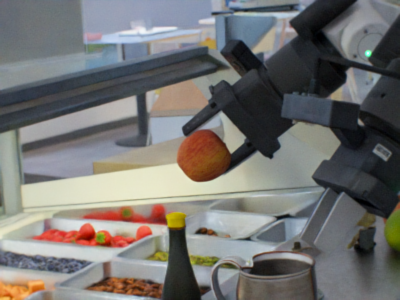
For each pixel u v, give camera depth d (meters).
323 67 1.393
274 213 2.086
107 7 8.808
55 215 2.336
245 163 2.148
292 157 2.098
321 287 1.436
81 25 2.051
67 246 2.109
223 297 1.230
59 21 2.011
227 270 1.767
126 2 8.992
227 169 1.475
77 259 2.080
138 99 7.640
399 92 1.100
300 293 1.162
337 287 1.432
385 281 1.445
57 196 2.382
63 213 2.325
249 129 1.436
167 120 3.390
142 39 7.282
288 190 2.095
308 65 1.395
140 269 1.832
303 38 1.398
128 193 2.293
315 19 1.390
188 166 1.430
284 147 2.102
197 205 2.164
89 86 1.831
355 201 1.107
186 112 3.380
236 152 1.483
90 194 2.339
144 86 1.870
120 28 8.932
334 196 1.138
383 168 1.087
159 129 3.397
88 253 2.088
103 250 2.071
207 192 2.202
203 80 2.157
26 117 1.591
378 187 1.069
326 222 1.100
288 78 1.401
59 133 7.823
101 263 1.851
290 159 2.100
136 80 1.879
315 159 2.076
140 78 1.895
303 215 2.058
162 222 2.211
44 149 7.655
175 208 2.190
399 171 1.093
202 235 1.982
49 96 1.735
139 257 1.958
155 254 1.986
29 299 1.682
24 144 7.610
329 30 1.401
